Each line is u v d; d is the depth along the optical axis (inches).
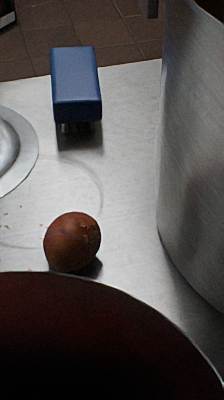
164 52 14.34
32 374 11.50
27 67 88.95
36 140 20.98
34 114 22.13
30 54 91.51
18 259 17.28
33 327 10.36
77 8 101.63
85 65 21.59
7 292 9.65
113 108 22.34
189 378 8.95
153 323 9.00
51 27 97.30
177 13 12.51
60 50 22.33
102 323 9.83
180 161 14.39
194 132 13.23
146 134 21.24
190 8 11.80
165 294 16.36
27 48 92.83
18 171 19.85
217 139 12.52
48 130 21.46
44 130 21.46
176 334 8.67
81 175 19.77
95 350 10.53
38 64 89.49
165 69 14.23
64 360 11.07
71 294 9.54
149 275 16.82
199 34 11.72
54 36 95.19
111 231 18.01
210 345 15.23
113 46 92.99
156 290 16.46
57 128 21.53
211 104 12.21
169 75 13.91
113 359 10.48
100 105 20.26
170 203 15.86
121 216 18.44
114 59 90.25
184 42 12.47
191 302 16.16
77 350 10.71
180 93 13.35
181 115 13.61
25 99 22.80
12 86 23.42
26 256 17.36
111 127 21.54
